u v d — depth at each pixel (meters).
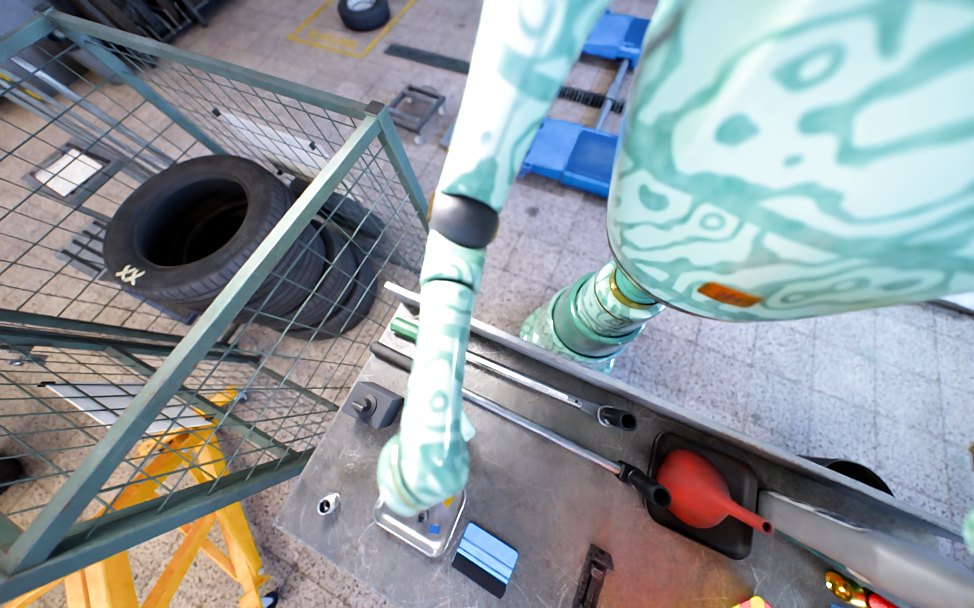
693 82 0.177
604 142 1.668
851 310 0.258
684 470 0.422
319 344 1.434
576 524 0.435
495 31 0.172
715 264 0.257
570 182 1.657
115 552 0.370
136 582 1.118
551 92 0.198
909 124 0.138
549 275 1.523
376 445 0.484
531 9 0.157
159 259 0.947
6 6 1.931
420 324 0.279
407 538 0.422
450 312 0.273
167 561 1.138
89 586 0.738
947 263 0.190
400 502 0.218
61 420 1.347
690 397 1.284
